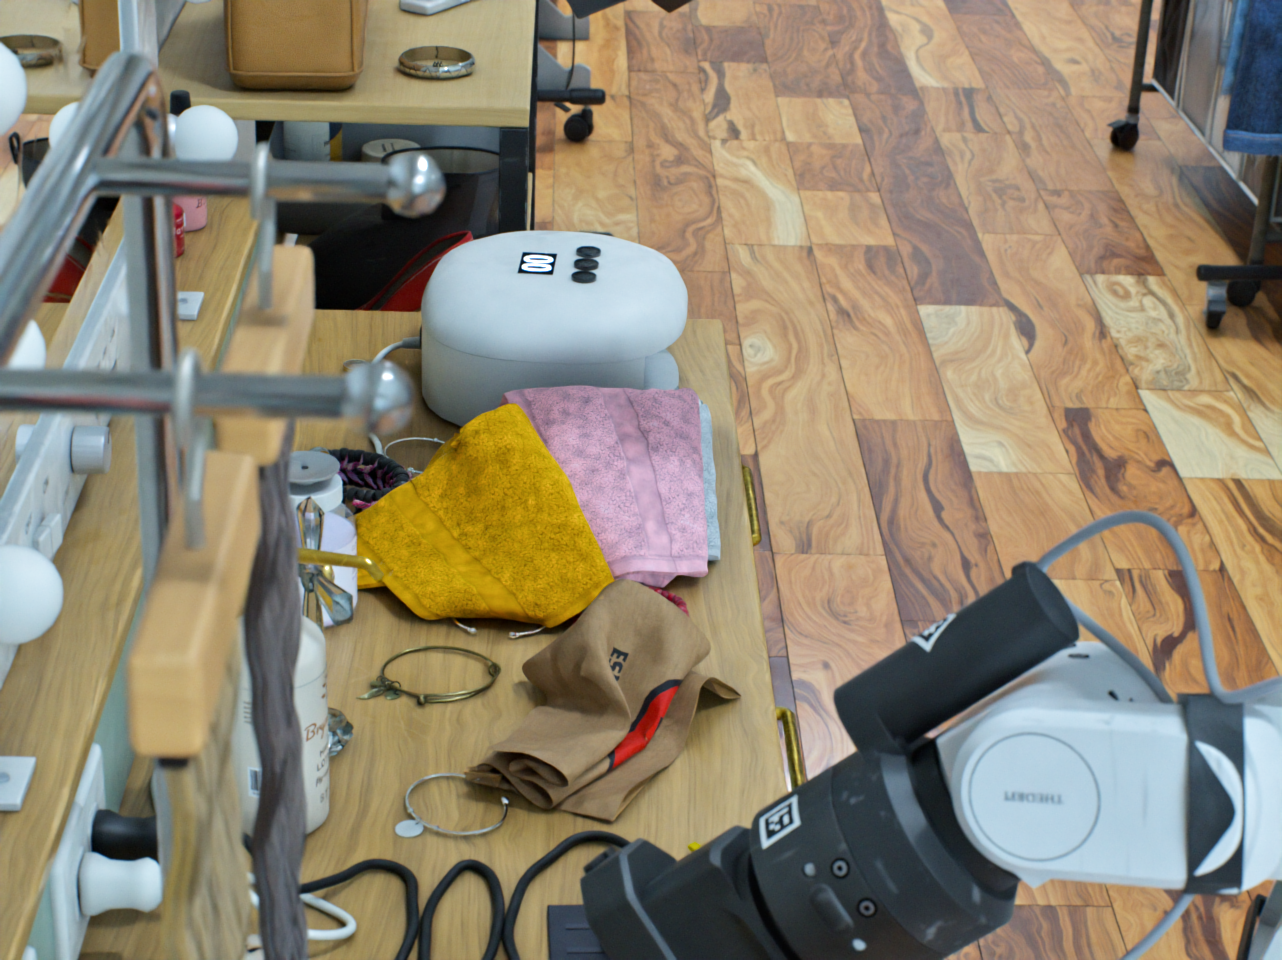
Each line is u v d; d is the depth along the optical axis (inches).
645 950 40.01
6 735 48.06
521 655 60.03
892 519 134.44
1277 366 155.43
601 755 54.79
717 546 64.74
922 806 37.89
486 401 70.63
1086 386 151.56
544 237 75.05
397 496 63.62
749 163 187.11
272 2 79.72
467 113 80.72
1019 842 36.37
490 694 58.34
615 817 53.71
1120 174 187.86
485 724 57.14
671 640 57.25
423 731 56.78
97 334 59.01
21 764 46.77
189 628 20.54
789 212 177.69
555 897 51.19
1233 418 148.04
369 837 52.90
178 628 20.53
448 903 50.88
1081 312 162.42
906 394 149.52
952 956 99.64
